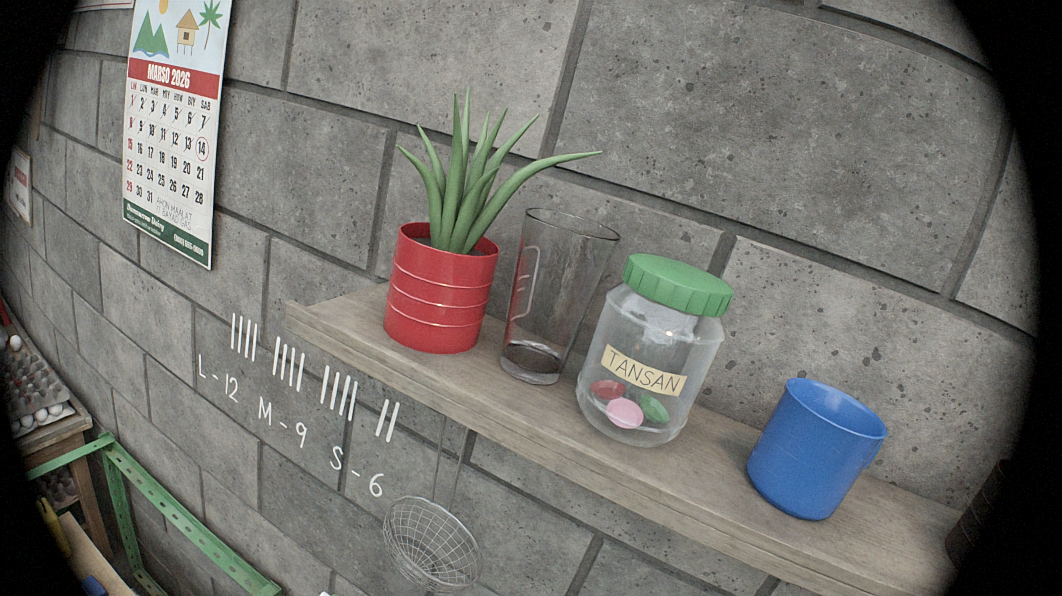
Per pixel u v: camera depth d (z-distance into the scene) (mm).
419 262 399
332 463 730
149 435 1012
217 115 646
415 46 508
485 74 483
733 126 401
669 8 398
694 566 511
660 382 343
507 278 526
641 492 318
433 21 493
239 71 629
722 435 421
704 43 394
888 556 303
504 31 464
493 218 428
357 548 759
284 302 689
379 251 592
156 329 879
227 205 698
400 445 656
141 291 874
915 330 373
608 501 538
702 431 419
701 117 410
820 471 312
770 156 394
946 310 363
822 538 312
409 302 413
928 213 351
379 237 594
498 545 625
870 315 387
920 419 385
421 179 543
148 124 727
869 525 336
